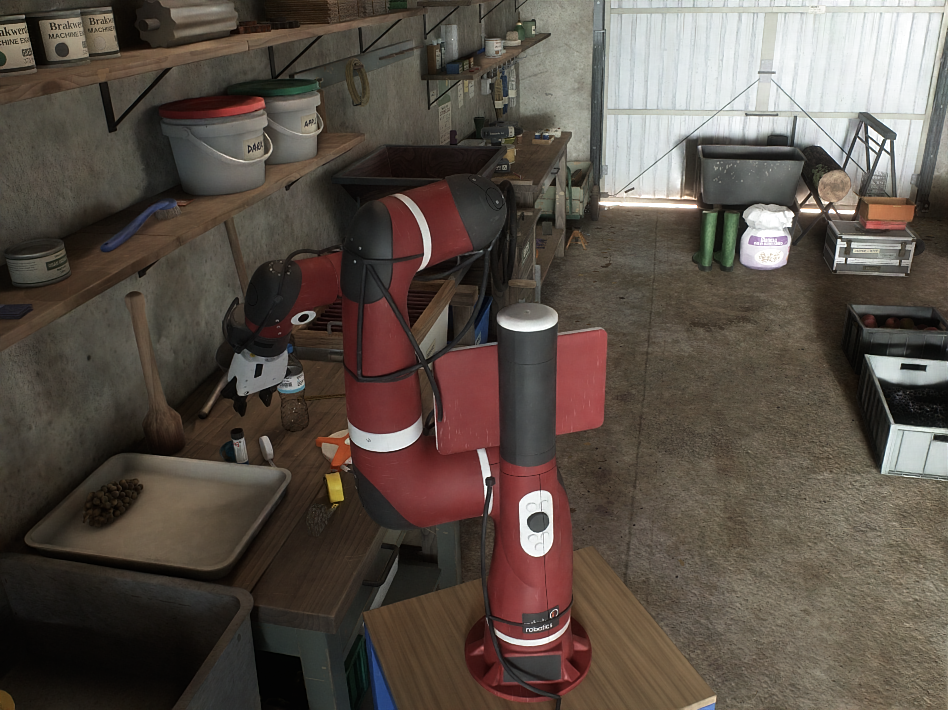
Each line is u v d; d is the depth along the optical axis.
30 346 1.495
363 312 1.030
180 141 1.756
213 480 1.660
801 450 3.158
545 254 4.792
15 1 1.396
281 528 1.520
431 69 3.740
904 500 2.843
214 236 2.100
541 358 1.071
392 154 3.111
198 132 1.722
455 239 1.051
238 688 1.244
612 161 6.360
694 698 1.242
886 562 2.553
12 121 1.412
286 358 1.500
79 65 1.339
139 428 1.841
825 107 5.853
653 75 6.025
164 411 1.729
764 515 2.795
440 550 2.274
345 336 1.074
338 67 2.755
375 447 1.127
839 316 4.326
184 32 1.631
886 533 2.683
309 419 1.889
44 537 1.484
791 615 2.361
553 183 6.062
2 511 1.451
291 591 1.363
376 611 1.436
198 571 1.376
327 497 1.606
